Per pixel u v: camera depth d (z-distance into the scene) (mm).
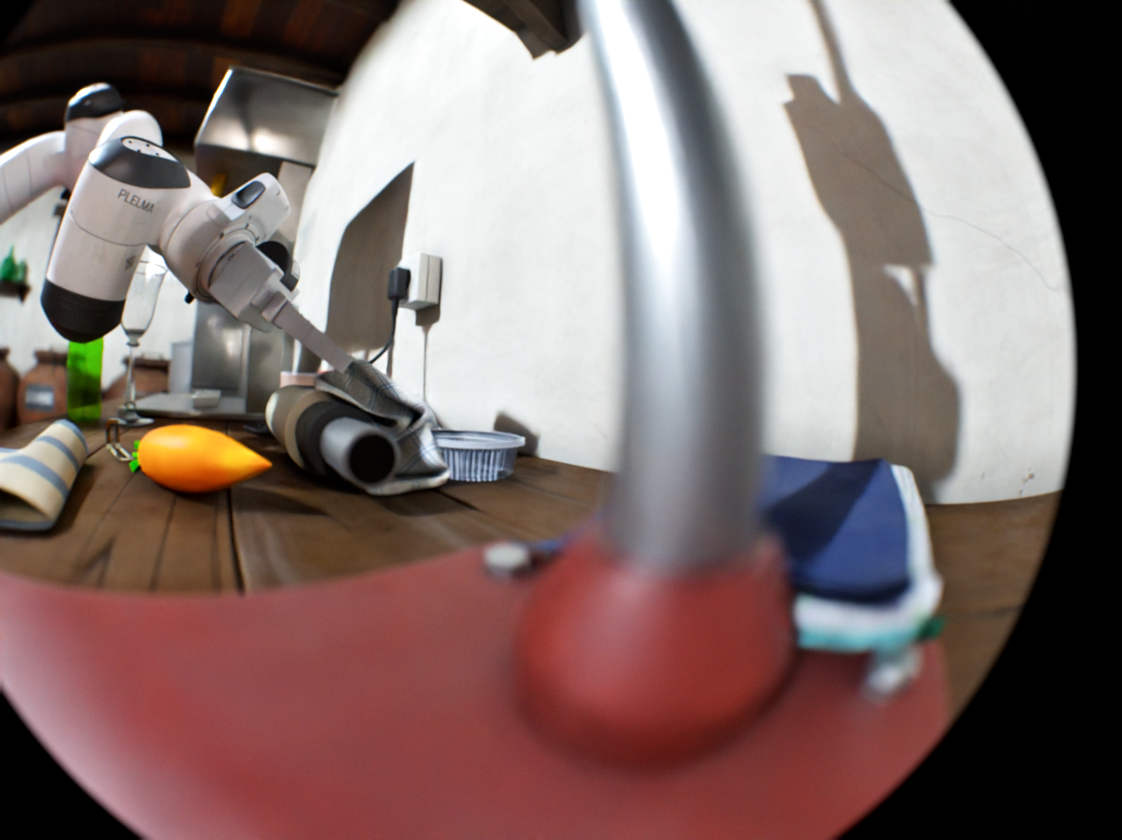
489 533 177
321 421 218
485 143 509
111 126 197
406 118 774
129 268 194
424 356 594
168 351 2224
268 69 1518
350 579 97
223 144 438
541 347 403
